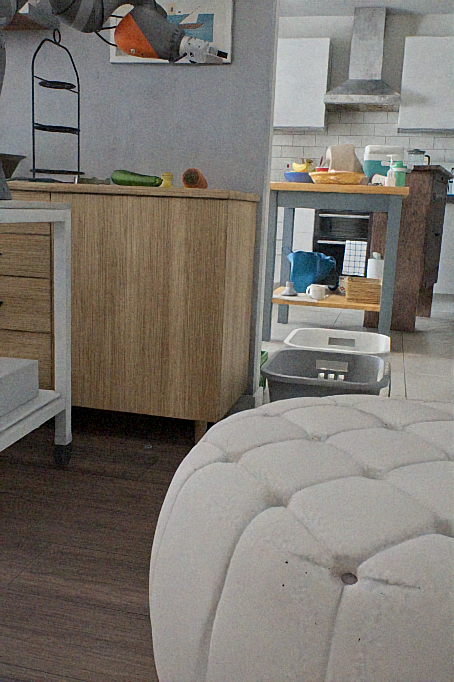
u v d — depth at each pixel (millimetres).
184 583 859
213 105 2256
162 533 990
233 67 2218
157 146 2326
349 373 2340
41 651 1135
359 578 731
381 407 1178
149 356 2008
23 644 1151
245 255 2174
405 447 970
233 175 2282
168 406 2022
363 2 5329
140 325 1997
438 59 5304
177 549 894
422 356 3675
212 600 816
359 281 4092
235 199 1939
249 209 2172
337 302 3818
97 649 1146
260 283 2364
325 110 5622
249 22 2181
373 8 5430
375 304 3805
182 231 1915
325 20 5756
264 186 2280
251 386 2401
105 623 1218
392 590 706
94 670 1095
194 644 831
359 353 2369
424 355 3699
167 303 1964
